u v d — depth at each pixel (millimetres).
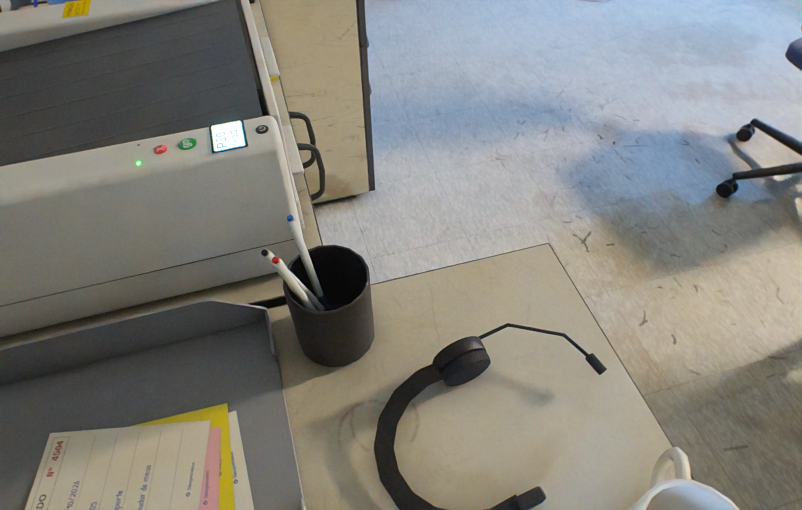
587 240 1624
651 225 1659
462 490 469
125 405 519
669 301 1479
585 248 1604
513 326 540
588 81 2160
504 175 1813
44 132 534
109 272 539
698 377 1333
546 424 506
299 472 481
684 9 2528
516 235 1641
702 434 1241
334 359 532
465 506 461
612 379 534
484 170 1830
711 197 1733
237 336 567
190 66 586
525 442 495
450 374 498
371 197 1756
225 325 567
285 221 559
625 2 2580
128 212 492
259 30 985
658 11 2519
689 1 2577
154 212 501
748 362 1357
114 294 564
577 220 1677
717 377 1332
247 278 608
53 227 481
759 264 1556
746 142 1905
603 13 2515
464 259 1585
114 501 461
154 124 526
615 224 1664
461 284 611
